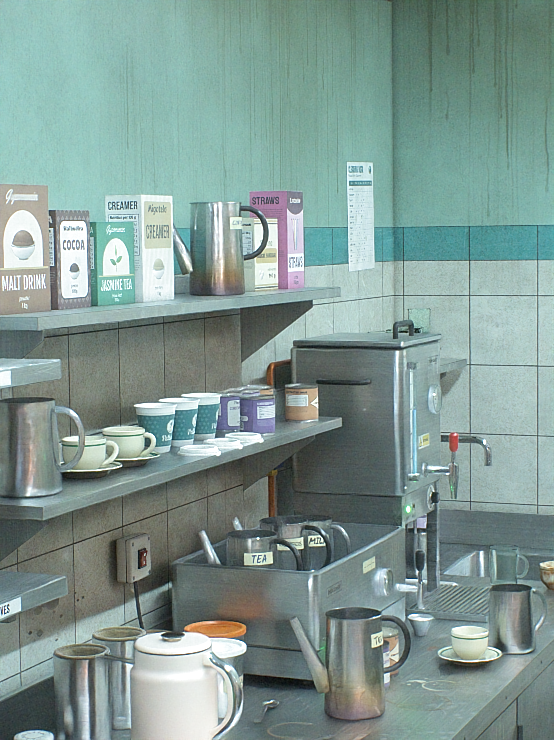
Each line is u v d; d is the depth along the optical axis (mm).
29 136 2997
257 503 3986
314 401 3754
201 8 3644
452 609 3906
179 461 3130
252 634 3353
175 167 3543
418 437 3991
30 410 2710
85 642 3225
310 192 4259
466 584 4275
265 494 4029
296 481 4002
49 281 2777
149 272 3118
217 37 3723
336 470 3959
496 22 4696
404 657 3156
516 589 3638
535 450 4756
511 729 3372
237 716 2702
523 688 3441
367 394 3912
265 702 3201
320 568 3578
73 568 3176
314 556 3732
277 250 3702
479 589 4120
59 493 2758
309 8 4226
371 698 3097
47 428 2728
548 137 4666
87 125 3191
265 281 3649
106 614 3301
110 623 3317
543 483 4755
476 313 4790
